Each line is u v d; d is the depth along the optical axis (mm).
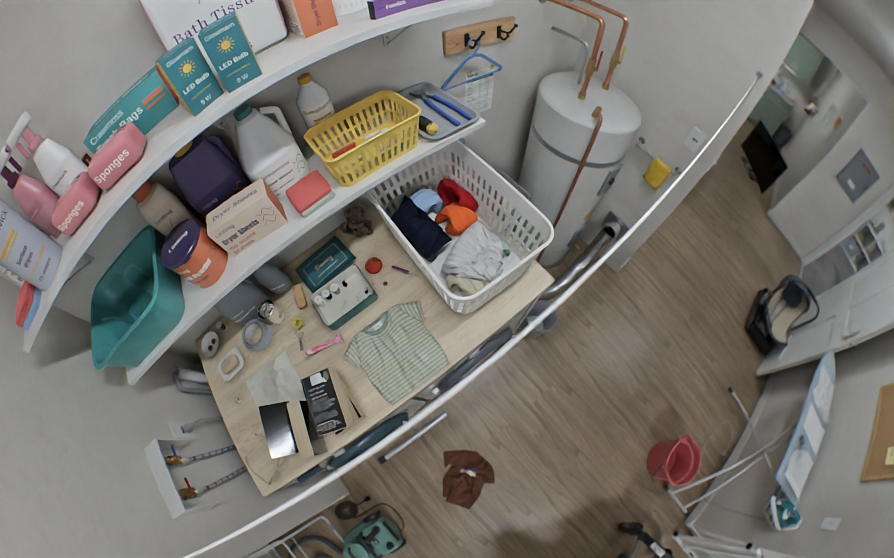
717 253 2053
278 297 1039
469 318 984
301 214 654
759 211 2249
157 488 461
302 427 760
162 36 235
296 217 671
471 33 766
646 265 2032
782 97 2138
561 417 1664
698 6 522
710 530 995
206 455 715
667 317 1864
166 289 518
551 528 1387
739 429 1461
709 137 884
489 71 977
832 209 1332
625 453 1534
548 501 1462
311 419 815
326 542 1350
